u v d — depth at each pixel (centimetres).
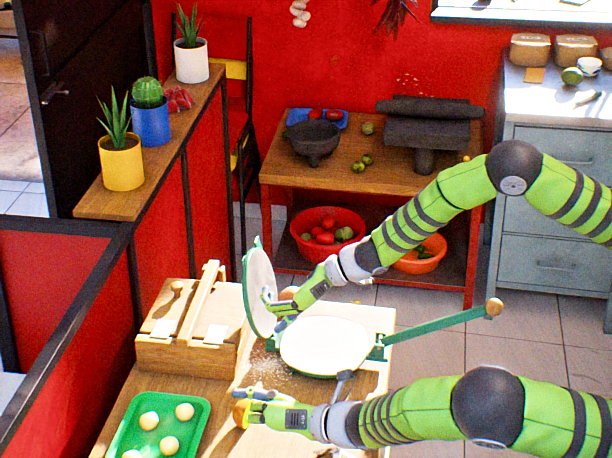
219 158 302.9
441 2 361.2
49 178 296.1
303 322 214.7
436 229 178.5
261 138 393.9
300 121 346.5
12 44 596.8
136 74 370.5
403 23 335.6
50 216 303.5
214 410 195.9
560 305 359.6
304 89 378.8
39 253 225.9
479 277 375.0
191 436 189.1
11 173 453.4
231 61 371.3
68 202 313.1
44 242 223.9
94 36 322.2
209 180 292.0
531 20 343.4
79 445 200.4
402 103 339.9
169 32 377.2
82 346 196.7
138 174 228.4
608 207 164.9
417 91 370.2
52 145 297.1
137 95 242.6
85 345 198.4
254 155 376.4
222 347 199.8
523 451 124.8
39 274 229.2
